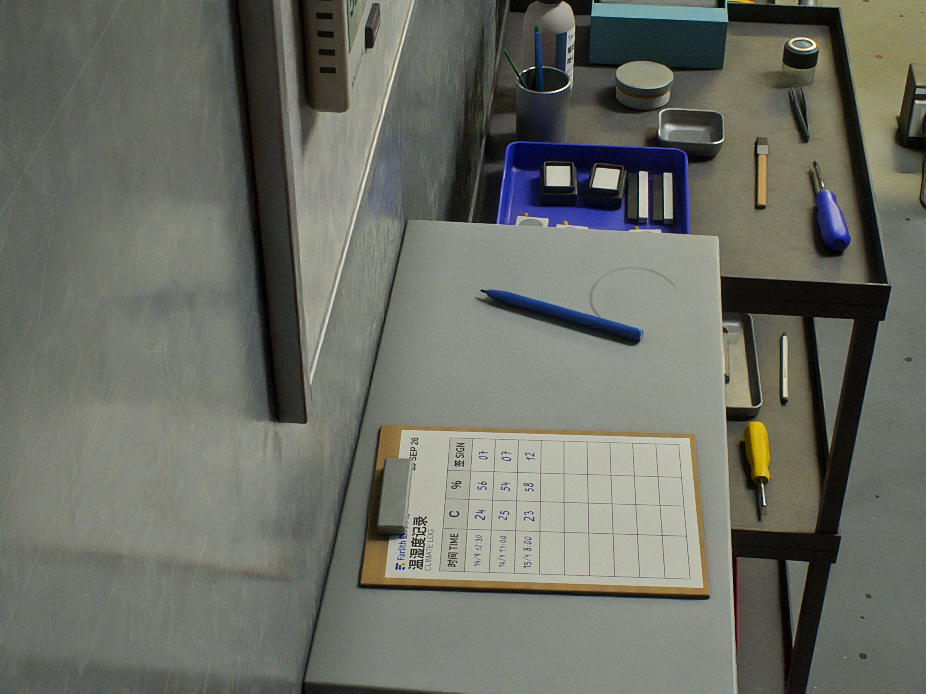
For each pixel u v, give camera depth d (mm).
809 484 1933
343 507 1133
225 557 772
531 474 1153
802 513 1895
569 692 1004
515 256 1369
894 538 2549
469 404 1219
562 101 1817
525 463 1162
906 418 2774
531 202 1773
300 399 867
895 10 3959
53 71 492
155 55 602
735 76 1996
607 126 1904
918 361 2895
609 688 1006
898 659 2357
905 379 2855
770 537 1842
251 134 767
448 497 1135
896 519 2582
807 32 2085
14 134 463
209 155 694
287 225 798
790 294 1631
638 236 1392
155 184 612
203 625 735
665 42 1995
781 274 1671
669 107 1938
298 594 981
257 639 862
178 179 645
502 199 1727
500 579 1074
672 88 1973
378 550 1096
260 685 878
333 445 1082
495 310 1310
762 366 2108
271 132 765
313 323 896
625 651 1029
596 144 1872
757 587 2278
